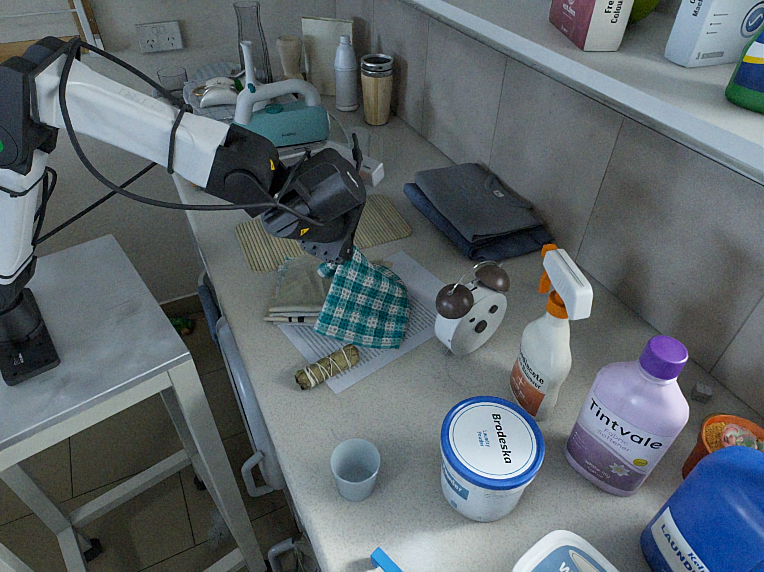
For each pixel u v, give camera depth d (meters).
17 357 0.744
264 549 1.455
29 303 0.773
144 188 1.741
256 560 1.281
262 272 0.960
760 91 0.450
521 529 0.619
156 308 0.838
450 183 1.099
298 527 1.367
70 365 0.748
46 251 1.721
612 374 0.574
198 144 0.538
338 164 0.575
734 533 0.461
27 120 0.517
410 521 0.624
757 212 0.666
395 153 1.321
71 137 0.501
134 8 1.423
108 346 0.776
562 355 0.650
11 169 0.560
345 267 0.799
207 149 0.539
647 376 0.536
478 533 0.615
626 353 0.831
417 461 0.683
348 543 0.604
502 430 0.601
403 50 1.353
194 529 1.492
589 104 0.858
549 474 0.673
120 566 1.414
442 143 1.311
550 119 0.948
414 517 0.628
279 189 0.581
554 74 0.913
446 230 1.021
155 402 1.813
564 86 0.895
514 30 0.636
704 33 0.523
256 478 1.611
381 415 0.735
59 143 1.542
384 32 1.418
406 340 0.842
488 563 0.590
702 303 0.776
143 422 1.752
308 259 0.974
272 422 0.725
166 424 1.748
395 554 0.595
